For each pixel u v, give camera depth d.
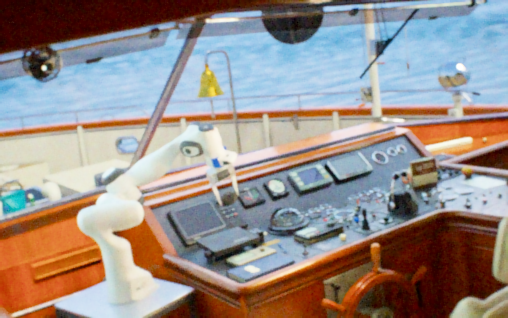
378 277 2.862
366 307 3.000
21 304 3.326
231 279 2.791
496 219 3.055
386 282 3.075
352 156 3.925
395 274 2.919
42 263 3.354
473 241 3.192
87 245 3.486
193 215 3.322
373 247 2.862
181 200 3.386
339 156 3.930
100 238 2.759
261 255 2.949
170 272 3.110
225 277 2.752
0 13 0.478
